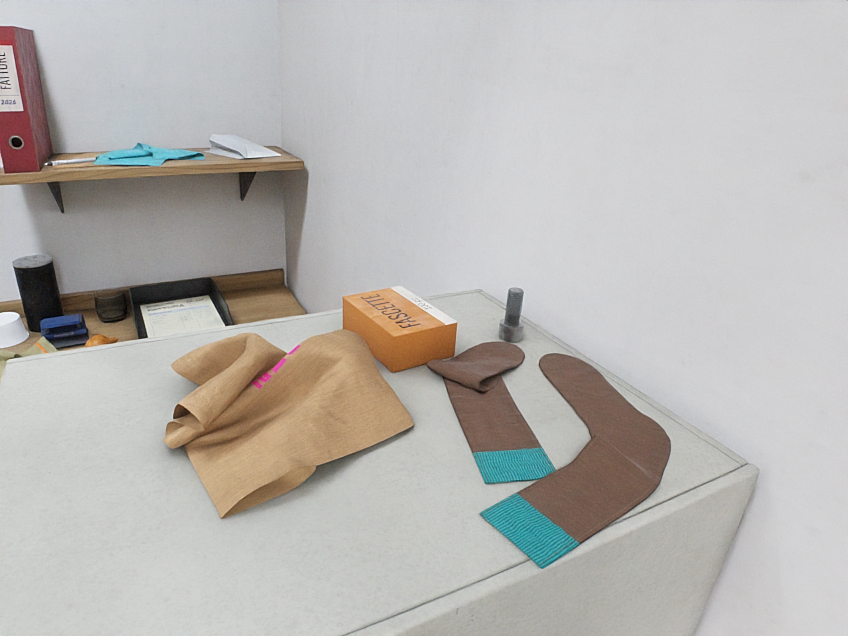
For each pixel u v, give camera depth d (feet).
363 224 4.263
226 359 1.705
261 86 5.661
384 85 3.601
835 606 1.526
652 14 1.787
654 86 1.829
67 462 1.496
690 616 1.847
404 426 1.699
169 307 5.709
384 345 2.047
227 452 1.507
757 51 1.508
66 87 4.892
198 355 1.698
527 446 1.671
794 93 1.441
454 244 3.126
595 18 2.000
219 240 6.080
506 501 1.454
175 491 1.427
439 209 3.215
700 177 1.734
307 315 2.448
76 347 4.900
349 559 1.265
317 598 1.165
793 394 1.569
